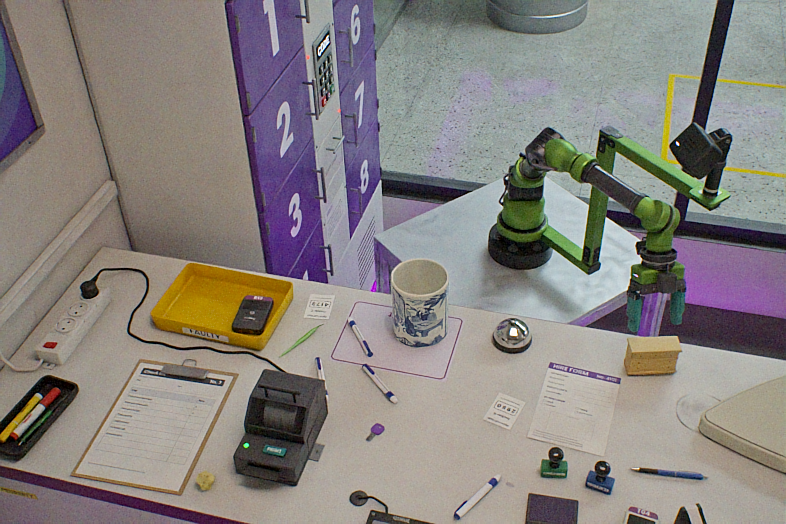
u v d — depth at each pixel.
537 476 1.689
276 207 2.259
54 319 2.049
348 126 2.741
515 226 2.289
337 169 2.700
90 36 1.987
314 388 1.725
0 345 1.926
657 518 1.596
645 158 1.891
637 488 1.663
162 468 1.720
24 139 1.880
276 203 2.255
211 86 1.985
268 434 1.706
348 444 1.757
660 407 1.808
